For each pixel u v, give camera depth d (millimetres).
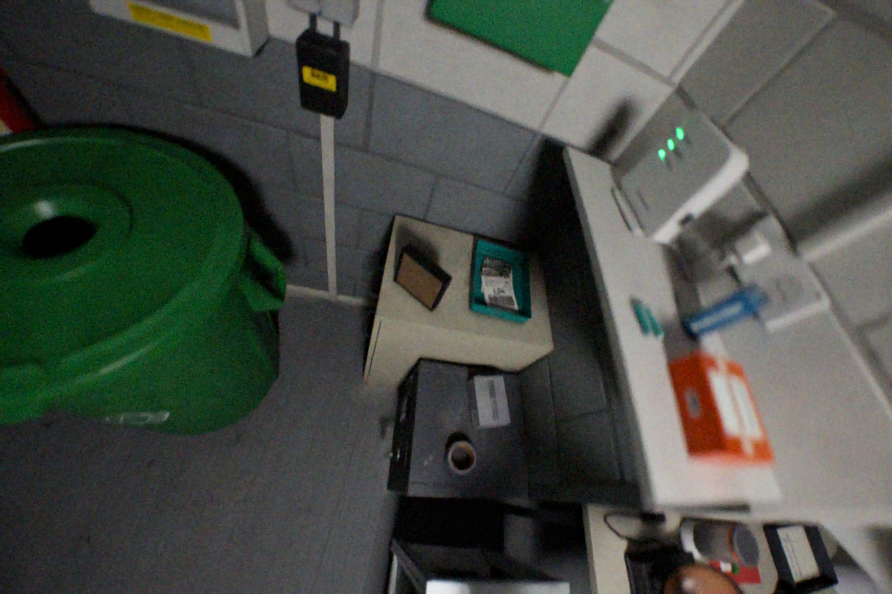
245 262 761
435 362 1069
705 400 355
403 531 1204
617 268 493
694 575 526
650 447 346
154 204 640
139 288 552
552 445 896
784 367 409
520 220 1085
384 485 1263
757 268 458
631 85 691
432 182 961
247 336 889
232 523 1042
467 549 1127
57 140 629
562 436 863
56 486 922
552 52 548
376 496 1234
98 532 909
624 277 487
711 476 354
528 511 1019
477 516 1317
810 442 365
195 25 533
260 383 1144
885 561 431
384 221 1114
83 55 649
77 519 905
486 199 1011
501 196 998
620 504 626
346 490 1210
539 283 1108
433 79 704
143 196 640
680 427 375
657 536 769
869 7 361
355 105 761
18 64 657
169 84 713
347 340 1512
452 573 1021
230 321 729
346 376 1428
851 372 340
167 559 938
